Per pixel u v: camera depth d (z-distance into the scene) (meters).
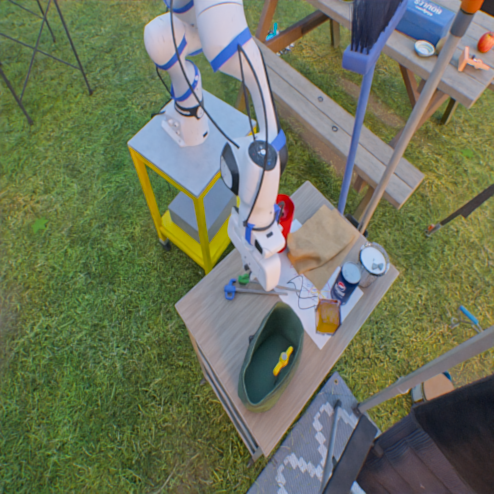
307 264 0.900
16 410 1.379
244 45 0.627
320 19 2.113
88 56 2.655
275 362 0.781
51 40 2.744
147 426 1.365
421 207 1.982
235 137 1.252
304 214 1.005
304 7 3.180
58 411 1.376
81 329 1.543
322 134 1.640
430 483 0.677
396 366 1.519
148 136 1.239
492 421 0.456
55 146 2.132
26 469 1.278
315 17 2.322
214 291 0.869
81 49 2.707
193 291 0.867
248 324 0.827
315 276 0.897
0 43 2.718
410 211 1.975
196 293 0.864
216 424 1.369
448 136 2.300
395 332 1.599
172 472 1.255
